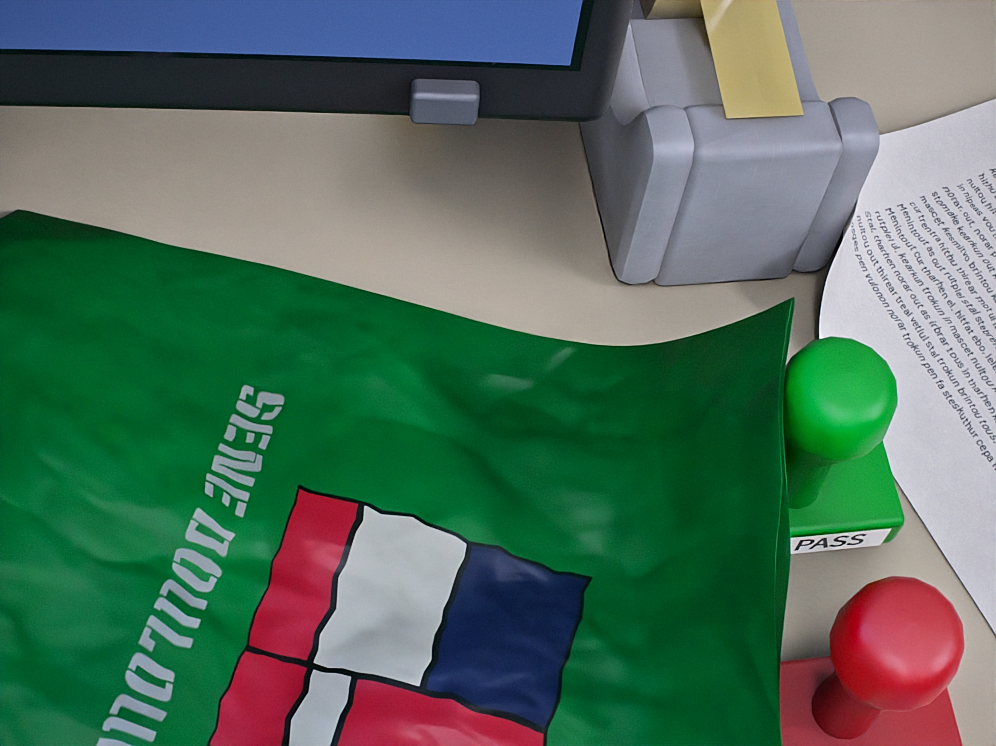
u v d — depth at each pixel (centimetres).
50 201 40.0
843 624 29.8
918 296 41.1
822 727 33.1
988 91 45.2
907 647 29.1
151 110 41.8
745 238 38.9
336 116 42.3
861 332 40.2
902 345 40.2
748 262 39.9
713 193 37.0
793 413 32.2
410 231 40.6
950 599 36.7
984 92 45.2
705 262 39.6
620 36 26.5
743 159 36.1
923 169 43.2
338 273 39.7
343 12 25.5
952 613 29.7
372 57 26.5
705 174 36.3
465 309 39.5
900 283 41.2
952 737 33.3
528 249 40.6
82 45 25.9
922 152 43.4
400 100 27.6
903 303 40.9
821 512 35.8
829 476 36.3
